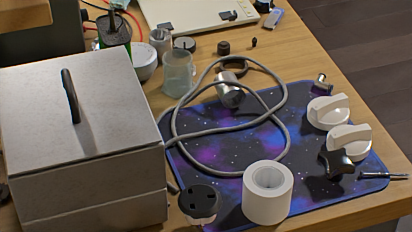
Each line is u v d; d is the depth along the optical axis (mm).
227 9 1081
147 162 692
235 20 1057
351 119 904
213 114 908
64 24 961
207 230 762
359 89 2283
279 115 906
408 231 1834
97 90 738
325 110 879
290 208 786
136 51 961
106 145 674
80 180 678
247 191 747
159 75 974
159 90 949
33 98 728
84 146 673
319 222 775
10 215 782
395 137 2109
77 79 752
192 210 725
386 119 2171
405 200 804
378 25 2564
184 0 1100
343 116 883
